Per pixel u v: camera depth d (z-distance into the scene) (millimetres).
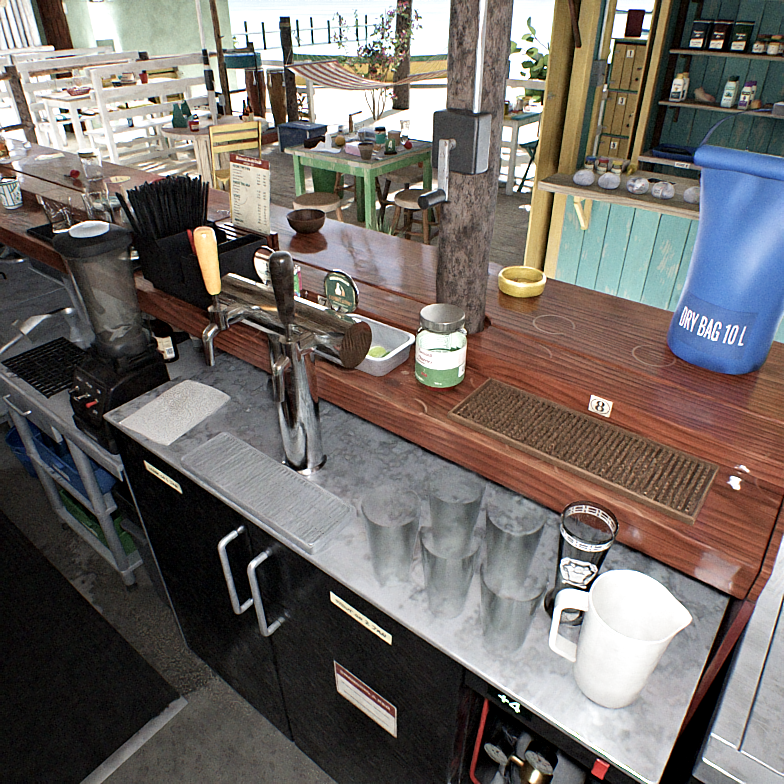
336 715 1247
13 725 1650
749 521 798
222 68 7080
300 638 1171
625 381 1014
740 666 876
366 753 1241
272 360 1008
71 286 1914
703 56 3697
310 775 1555
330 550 982
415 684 949
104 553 2042
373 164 3978
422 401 1038
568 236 3221
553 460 895
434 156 968
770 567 724
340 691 1166
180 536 1349
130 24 7722
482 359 1100
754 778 746
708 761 765
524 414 993
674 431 921
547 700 769
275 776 1553
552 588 916
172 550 1438
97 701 1714
